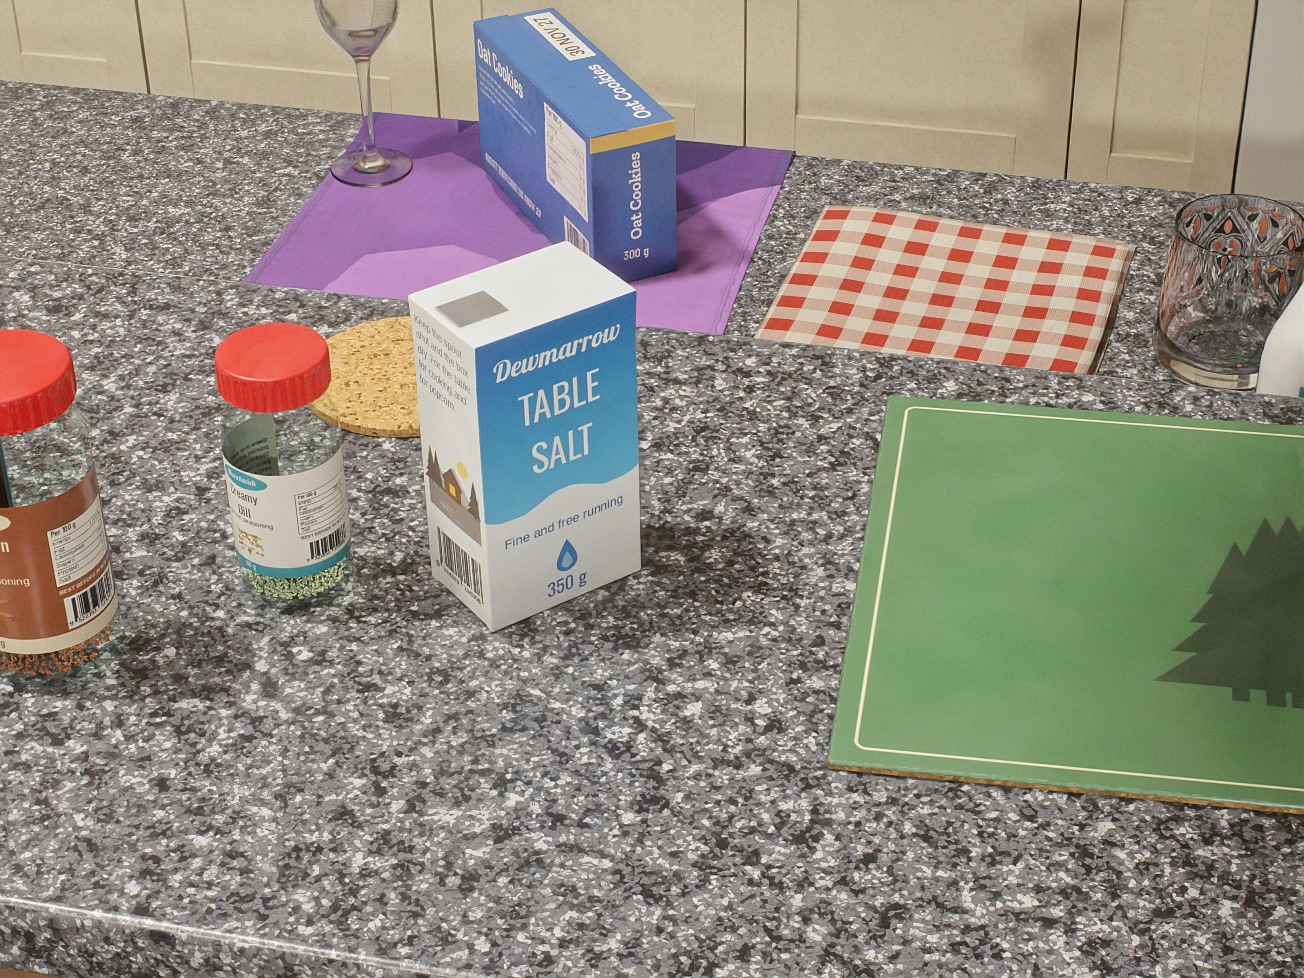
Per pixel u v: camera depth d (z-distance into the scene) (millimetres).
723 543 1066
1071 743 948
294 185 1770
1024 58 3383
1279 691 972
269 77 3673
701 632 1016
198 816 929
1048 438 1120
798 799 932
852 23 3422
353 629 1021
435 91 3622
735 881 896
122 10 3668
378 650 1009
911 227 1690
